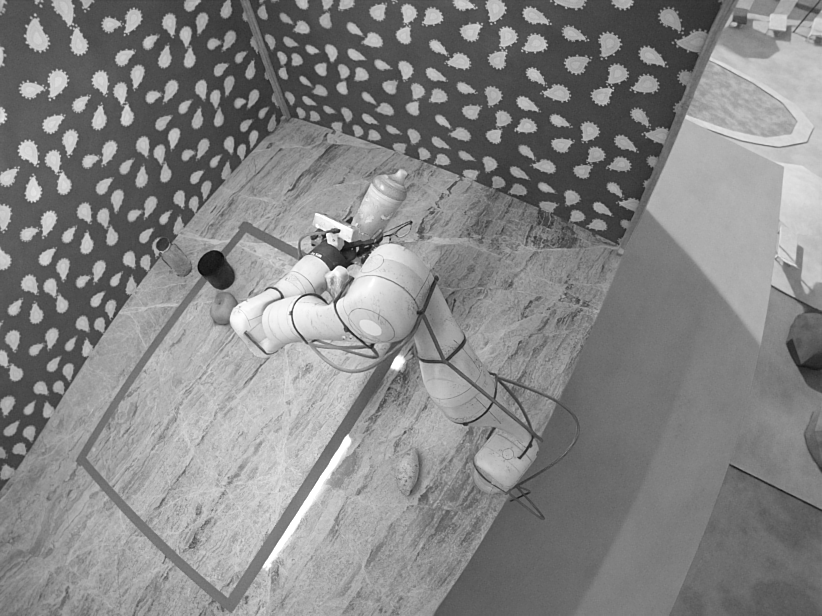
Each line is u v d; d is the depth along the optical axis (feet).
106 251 4.140
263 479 3.708
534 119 3.667
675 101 2.703
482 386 2.226
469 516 3.422
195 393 4.111
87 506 3.678
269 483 3.689
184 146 4.460
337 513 3.534
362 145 5.227
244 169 5.289
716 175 7.857
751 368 6.148
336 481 3.652
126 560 3.428
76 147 3.318
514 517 5.776
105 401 4.162
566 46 2.885
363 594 3.219
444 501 3.497
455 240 4.526
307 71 4.677
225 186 5.206
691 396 6.136
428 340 2.149
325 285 2.880
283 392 4.035
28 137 2.884
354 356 4.115
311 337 2.217
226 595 3.267
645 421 6.093
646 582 5.070
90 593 3.297
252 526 3.534
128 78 3.446
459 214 4.656
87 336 4.309
